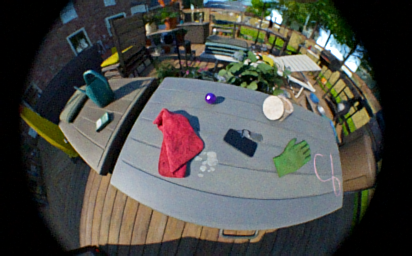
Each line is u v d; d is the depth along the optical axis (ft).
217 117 1.164
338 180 0.582
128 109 1.282
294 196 0.687
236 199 0.751
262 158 0.920
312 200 0.598
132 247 1.360
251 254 1.322
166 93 1.384
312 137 1.007
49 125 1.058
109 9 6.828
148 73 5.167
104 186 2.246
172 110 1.225
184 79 1.552
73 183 1.993
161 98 1.338
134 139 1.051
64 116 1.131
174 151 0.893
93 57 4.140
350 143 0.816
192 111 1.210
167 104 1.288
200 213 0.702
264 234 1.617
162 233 1.766
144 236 1.646
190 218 0.685
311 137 1.008
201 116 1.173
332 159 0.782
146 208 2.099
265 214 0.647
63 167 2.211
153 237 1.670
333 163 0.747
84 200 1.793
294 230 1.430
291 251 0.995
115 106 1.325
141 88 1.502
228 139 1.013
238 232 1.768
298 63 3.005
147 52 3.238
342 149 1.047
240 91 1.388
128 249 1.283
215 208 0.722
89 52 3.533
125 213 1.931
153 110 1.237
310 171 0.779
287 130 1.076
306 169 0.801
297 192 0.695
